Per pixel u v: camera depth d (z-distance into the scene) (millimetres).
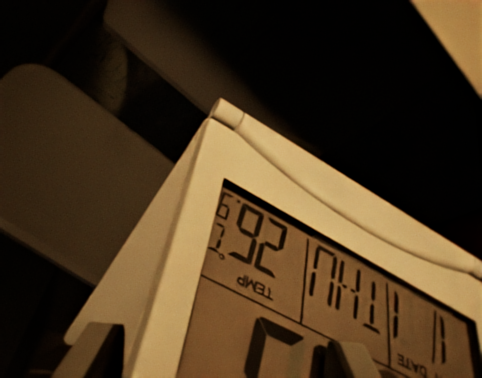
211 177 126
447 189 1406
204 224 117
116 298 164
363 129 787
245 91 766
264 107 781
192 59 743
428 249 158
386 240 152
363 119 773
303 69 731
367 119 772
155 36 726
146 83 1303
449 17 372
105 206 563
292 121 791
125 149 612
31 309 1601
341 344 103
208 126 135
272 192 135
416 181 1401
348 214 147
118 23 720
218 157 131
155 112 1358
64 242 515
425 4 368
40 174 526
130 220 578
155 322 98
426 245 159
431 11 370
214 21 701
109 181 579
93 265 526
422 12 372
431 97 1231
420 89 731
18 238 489
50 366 94
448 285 158
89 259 526
